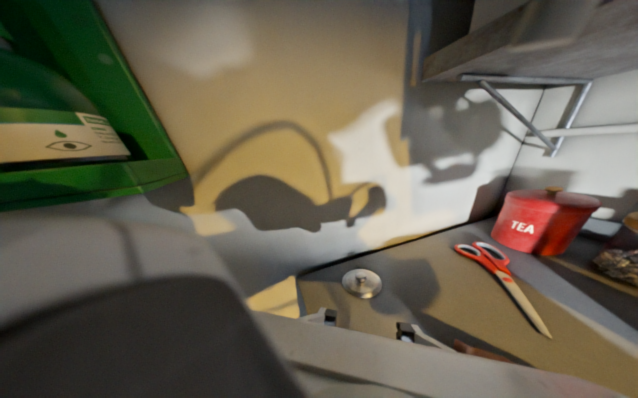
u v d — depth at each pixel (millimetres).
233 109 208
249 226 279
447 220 461
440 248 380
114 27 154
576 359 182
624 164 315
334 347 81
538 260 321
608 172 332
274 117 226
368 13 212
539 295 255
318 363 70
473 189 441
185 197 231
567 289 260
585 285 264
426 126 311
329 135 259
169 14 161
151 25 161
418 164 343
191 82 186
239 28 180
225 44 182
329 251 364
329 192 302
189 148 210
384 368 71
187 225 247
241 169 239
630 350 186
